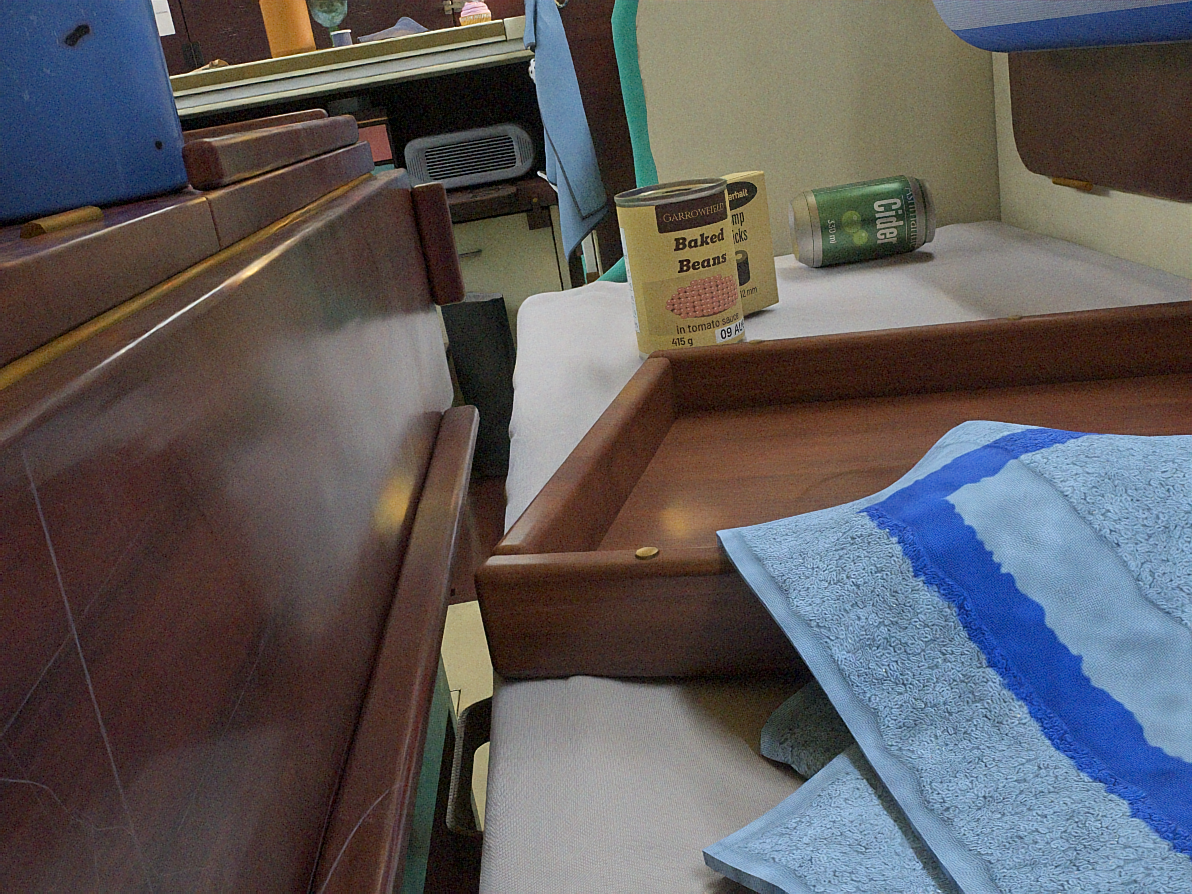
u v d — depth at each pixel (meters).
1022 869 0.235
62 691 0.168
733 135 1.087
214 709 0.227
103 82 0.359
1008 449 0.328
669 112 1.078
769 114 1.083
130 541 0.201
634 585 0.364
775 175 1.101
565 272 2.323
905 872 0.253
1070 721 0.270
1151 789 0.243
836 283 0.940
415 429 0.543
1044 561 0.295
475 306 2.210
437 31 2.168
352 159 0.608
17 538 0.163
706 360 0.609
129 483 0.205
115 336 0.232
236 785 0.232
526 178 2.420
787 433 0.561
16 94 0.347
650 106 1.075
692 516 0.480
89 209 0.316
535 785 0.333
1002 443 0.333
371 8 2.441
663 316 0.748
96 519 0.189
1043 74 0.939
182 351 0.244
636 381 0.571
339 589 0.344
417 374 0.579
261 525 0.278
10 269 0.214
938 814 0.261
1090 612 0.285
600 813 0.313
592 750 0.342
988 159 1.107
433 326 0.676
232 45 2.448
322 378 0.369
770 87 1.076
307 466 0.332
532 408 0.713
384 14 2.446
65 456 0.182
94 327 0.242
